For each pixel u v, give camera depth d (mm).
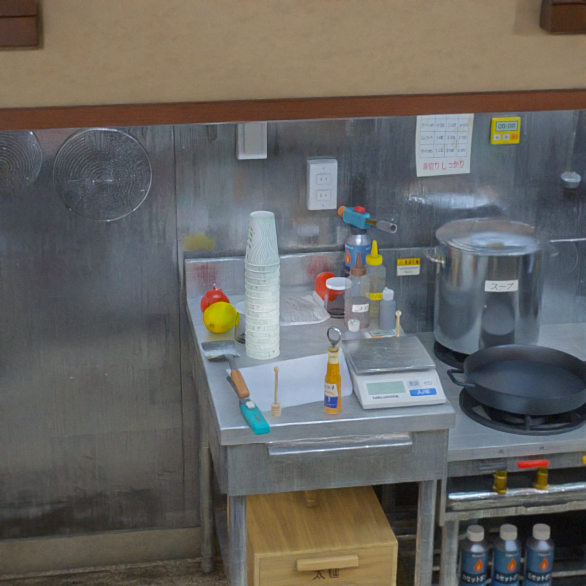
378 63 895
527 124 3282
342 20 880
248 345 2915
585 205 3392
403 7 884
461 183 3311
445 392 3070
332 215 3285
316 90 895
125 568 3535
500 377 3027
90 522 3493
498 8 895
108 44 860
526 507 2895
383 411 2663
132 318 3297
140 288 3271
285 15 872
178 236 3237
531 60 913
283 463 2652
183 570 3527
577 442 2847
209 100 885
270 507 3029
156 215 3208
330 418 2632
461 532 3321
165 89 877
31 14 821
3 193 3074
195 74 877
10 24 821
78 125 871
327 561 2856
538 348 3100
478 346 3144
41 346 3284
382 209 3302
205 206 3220
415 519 3496
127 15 855
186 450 3461
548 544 3079
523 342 3159
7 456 3381
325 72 891
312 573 2882
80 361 3317
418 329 3408
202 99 884
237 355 2921
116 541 3523
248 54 878
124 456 3437
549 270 3408
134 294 3275
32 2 818
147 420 3410
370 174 3262
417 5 885
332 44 885
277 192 3238
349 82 897
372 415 2645
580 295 3451
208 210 3226
